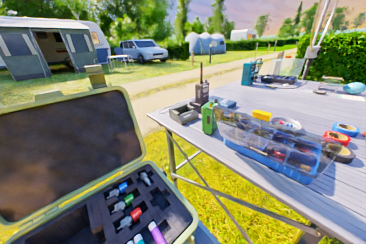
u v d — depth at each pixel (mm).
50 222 281
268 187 288
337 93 751
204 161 1300
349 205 250
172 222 270
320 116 539
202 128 467
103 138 356
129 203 314
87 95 324
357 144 391
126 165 389
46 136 291
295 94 767
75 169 323
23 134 271
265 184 294
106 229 265
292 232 791
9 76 6923
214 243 304
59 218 287
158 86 3803
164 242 243
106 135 362
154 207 297
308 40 3155
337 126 440
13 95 3706
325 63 3081
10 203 265
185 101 752
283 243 749
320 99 688
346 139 382
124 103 377
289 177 308
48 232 279
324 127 472
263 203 944
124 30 13574
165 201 325
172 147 692
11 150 264
